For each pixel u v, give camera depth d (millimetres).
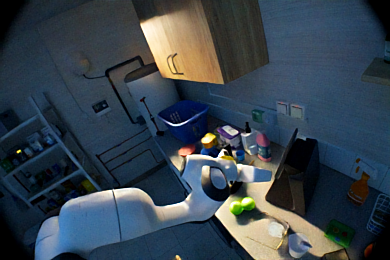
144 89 1654
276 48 736
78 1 1392
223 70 694
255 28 706
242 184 887
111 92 2003
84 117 1888
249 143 1063
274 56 771
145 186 2441
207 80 823
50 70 1574
